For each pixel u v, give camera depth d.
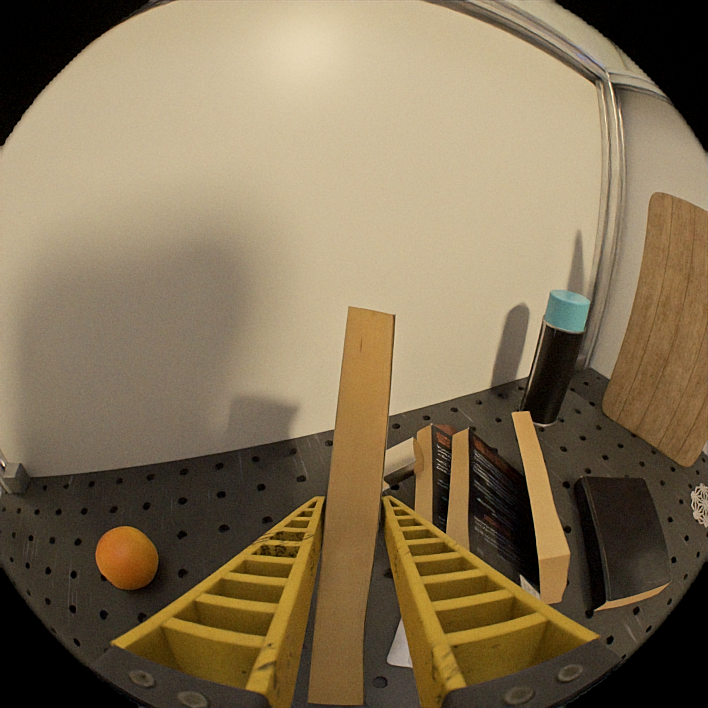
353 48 0.245
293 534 0.094
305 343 0.390
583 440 0.417
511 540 0.238
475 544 0.206
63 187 0.211
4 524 0.215
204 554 0.280
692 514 0.228
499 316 0.478
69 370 0.295
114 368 0.317
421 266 0.395
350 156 0.307
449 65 0.279
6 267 0.210
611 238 0.452
